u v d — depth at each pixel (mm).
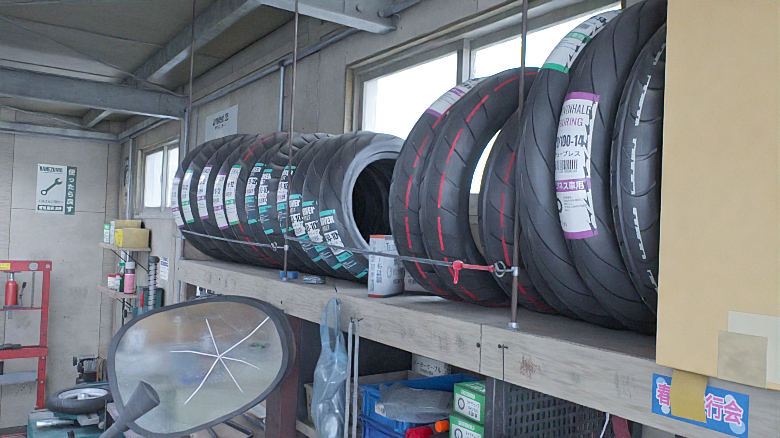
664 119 699
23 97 3343
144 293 4056
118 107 3619
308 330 1566
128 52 3282
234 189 1868
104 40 3081
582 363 804
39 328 5233
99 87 3561
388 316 1176
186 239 2302
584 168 759
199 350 460
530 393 1044
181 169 2260
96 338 5484
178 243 3934
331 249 1451
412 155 1103
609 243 776
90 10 2651
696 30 672
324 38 2392
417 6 1891
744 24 630
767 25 612
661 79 728
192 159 2276
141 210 5002
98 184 5483
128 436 2924
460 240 1060
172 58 2996
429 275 1178
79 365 4892
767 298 601
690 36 677
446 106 1117
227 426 2292
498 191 977
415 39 1891
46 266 4997
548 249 837
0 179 5064
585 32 861
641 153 717
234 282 1860
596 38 804
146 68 3447
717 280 642
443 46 1856
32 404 5209
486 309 1153
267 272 1876
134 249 4423
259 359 448
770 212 602
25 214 5168
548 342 852
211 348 457
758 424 624
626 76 783
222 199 1954
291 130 1601
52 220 5281
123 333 475
